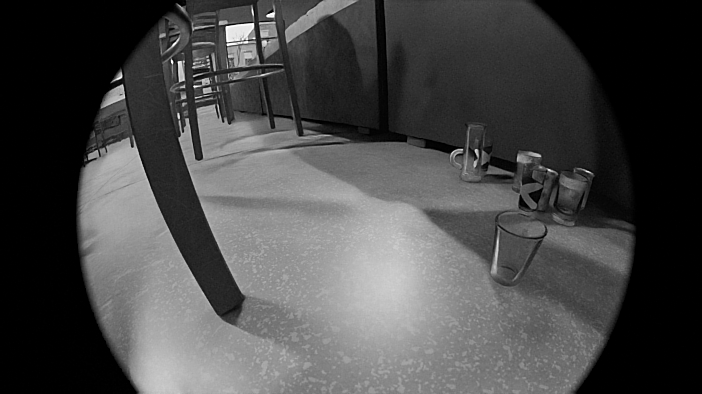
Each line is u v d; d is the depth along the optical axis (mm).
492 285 226
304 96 1295
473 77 488
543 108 381
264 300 228
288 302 225
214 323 200
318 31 962
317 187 476
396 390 148
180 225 160
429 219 347
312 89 1185
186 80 666
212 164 719
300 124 979
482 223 329
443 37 507
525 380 136
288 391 149
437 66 558
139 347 164
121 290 227
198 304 220
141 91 113
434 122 633
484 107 494
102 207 495
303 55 1159
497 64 426
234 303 211
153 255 295
